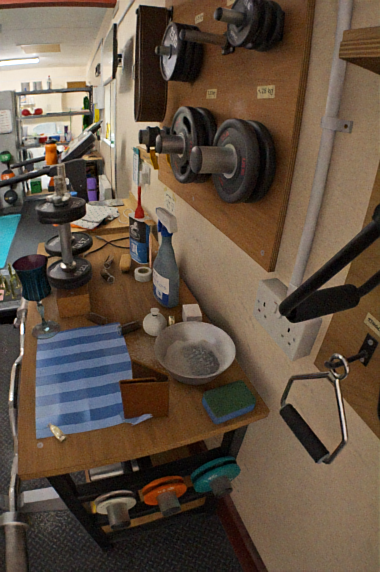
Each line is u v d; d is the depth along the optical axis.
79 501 0.605
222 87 0.632
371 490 0.384
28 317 0.790
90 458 0.472
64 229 0.735
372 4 0.266
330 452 0.480
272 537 0.705
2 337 1.880
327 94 0.384
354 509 0.417
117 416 0.555
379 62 0.212
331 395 0.474
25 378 0.608
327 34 0.348
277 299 0.533
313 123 0.427
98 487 0.625
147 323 0.744
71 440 0.498
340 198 0.409
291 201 0.516
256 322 0.692
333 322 0.436
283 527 0.647
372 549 0.368
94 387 0.611
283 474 0.636
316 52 0.379
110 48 1.476
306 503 0.552
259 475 0.754
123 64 1.785
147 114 0.960
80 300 0.797
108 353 0.702
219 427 0.551
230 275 0.786
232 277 0.776
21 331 1.068
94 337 0.745
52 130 6.324
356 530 0.408
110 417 0.551
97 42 3.399
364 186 0.363
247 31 0.392
